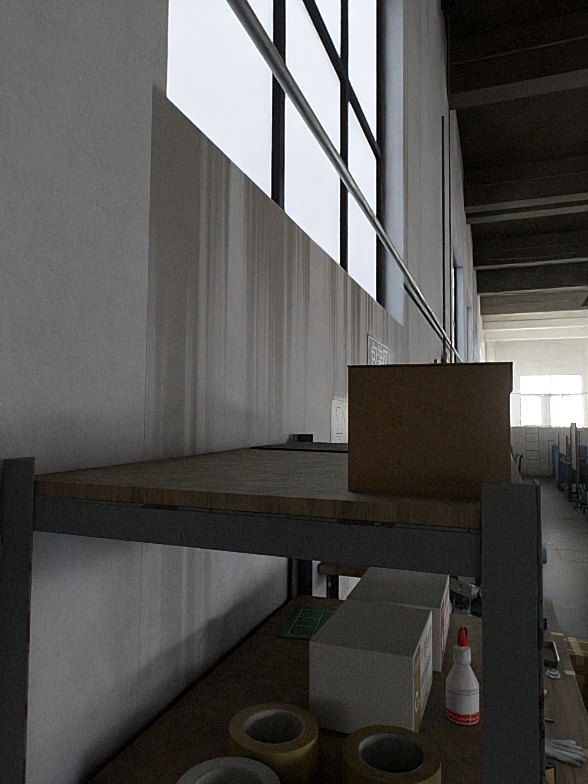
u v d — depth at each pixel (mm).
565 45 5917
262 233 1226
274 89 1680
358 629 841
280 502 455
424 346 4031
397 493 474
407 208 3303
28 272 608
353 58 2679
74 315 674
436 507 411
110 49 743
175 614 879
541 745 375
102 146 726
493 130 8351
